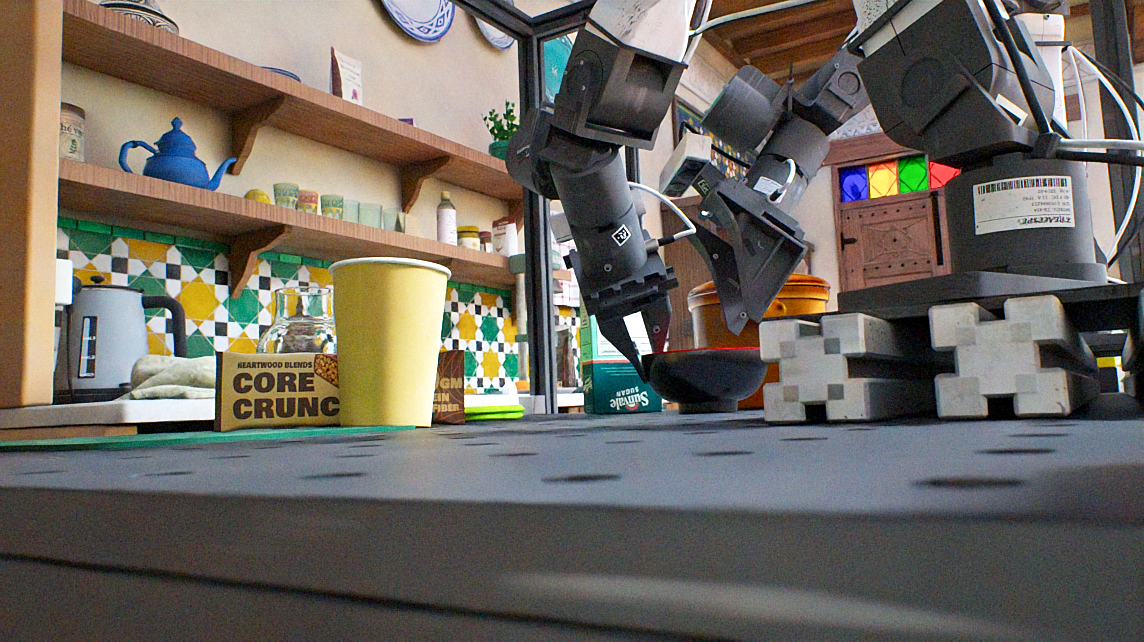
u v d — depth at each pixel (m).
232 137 2.005
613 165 0.651
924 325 0.379
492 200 2.911
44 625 0.145
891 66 0.431
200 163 1.748
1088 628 0.063
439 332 0.621
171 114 1.890
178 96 1.900
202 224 1.860
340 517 0.107
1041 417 0.275
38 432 1.212
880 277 5.205
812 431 0.251
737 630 0.078
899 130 0.426
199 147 1.943
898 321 0.353
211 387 1.291
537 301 1.631
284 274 2.105
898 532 0.071
